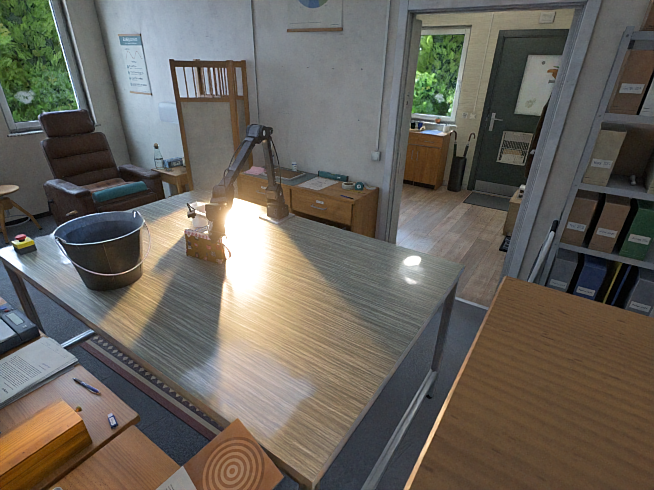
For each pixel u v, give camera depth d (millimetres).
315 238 1960
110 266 1433
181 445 1835
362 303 1447
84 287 1509
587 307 210
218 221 1615
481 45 4782
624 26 1876
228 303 1430
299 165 3397
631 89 1697
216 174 3519
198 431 1898
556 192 2320
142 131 4596
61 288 1499
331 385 1081
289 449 902
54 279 1558
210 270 1647
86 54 4256
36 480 925
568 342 184
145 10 3767
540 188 2349
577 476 124
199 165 3464
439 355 1958
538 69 4567
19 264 1662
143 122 4513
